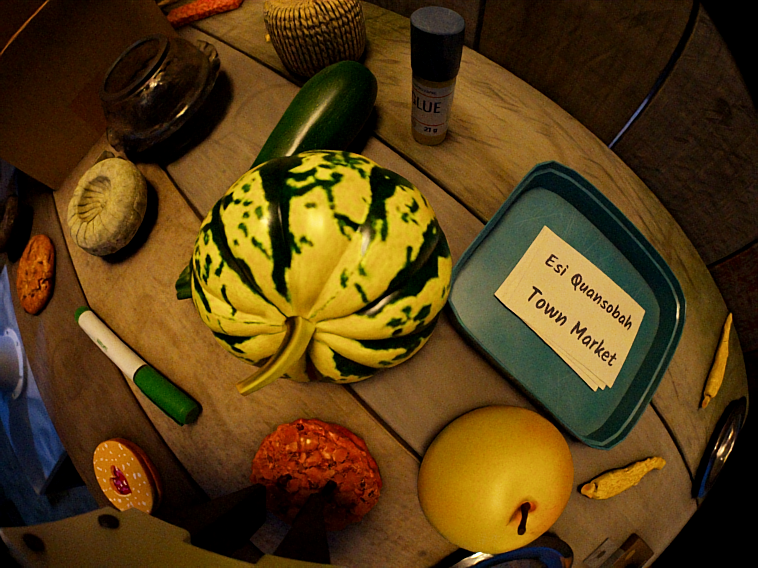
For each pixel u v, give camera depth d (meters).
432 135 0.211
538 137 0.212
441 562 0.142
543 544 0.113
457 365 0.182
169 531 0.063
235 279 0.118
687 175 0.140
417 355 0.188
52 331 0.242
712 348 0.131
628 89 0.149
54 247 0.270
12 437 0.313
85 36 0.203
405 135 0.230
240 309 0.122
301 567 0.058
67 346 0.234
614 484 0.118
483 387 0.175
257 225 0.109
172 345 0.216
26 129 0.216
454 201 0.210
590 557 0.107
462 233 0.203
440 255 0.124
